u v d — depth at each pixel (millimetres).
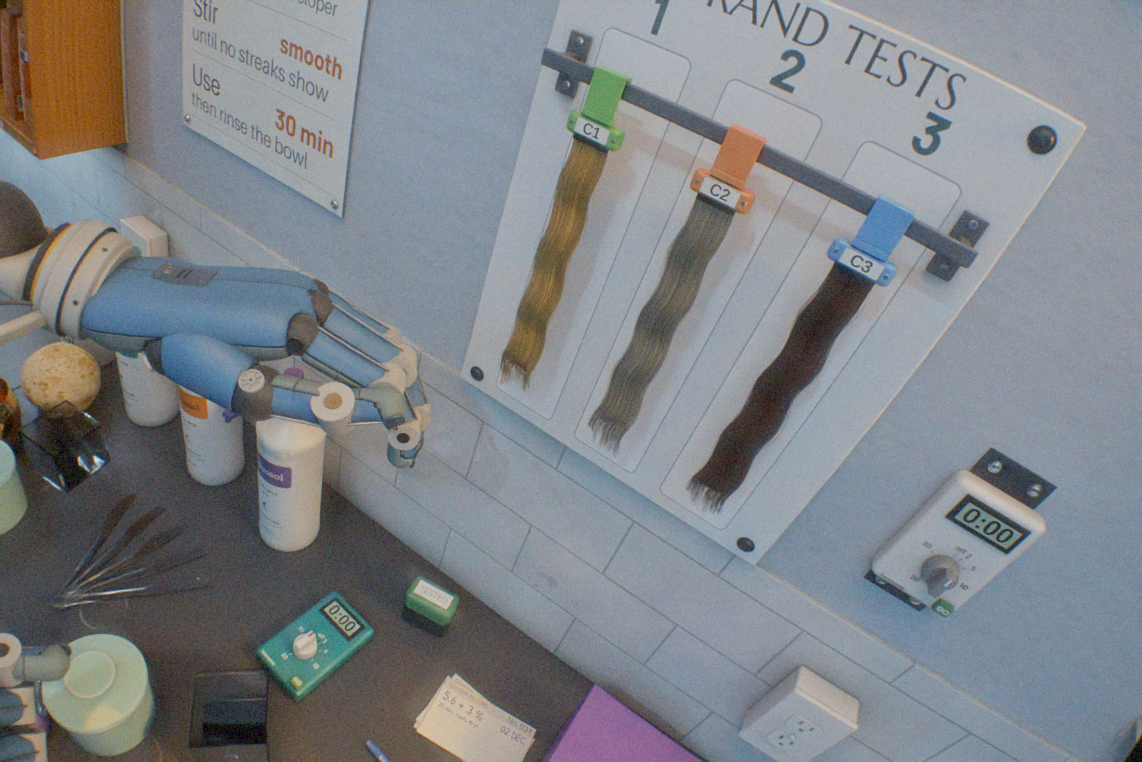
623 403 500
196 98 697
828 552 534
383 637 748
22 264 365
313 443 693
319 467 736
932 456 452
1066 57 310
